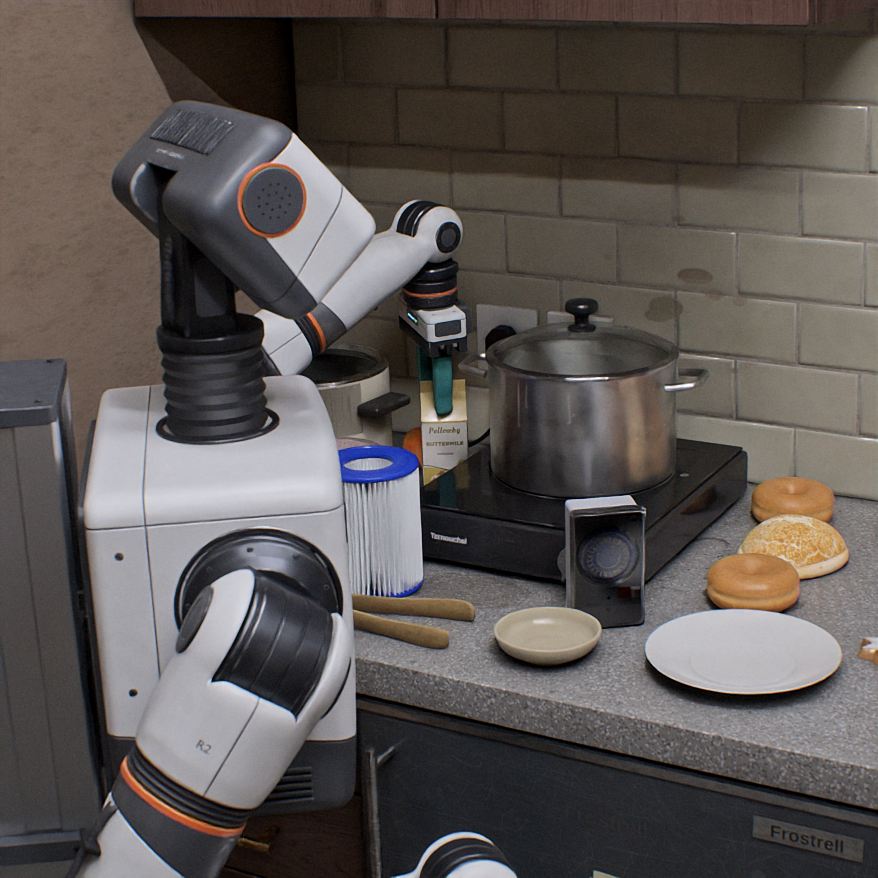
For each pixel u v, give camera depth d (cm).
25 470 128.6
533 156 216.9
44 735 135.6
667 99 205.9
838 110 196.0
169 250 130.0
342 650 115.9
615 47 207.0
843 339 203.7
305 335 195.1
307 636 114.9
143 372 212.9
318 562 124.0
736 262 207.7
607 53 207.8
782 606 177.7
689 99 204.6
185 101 134.9
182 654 115.4
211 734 113.3
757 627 173.4
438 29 218.1
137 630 125.1
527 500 194.5
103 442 133.5
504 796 169.6
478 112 218.7
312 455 128.8
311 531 124.4
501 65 215.2
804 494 199.7
